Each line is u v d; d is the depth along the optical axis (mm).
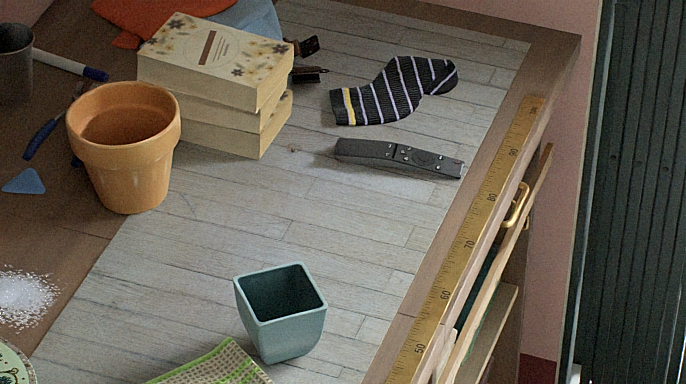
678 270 3212
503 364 3242
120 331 2346
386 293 2403
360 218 2512
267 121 2600
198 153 2610
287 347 2276
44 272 2430
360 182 2568
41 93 2714
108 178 2461
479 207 2535
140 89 2520
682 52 2954
